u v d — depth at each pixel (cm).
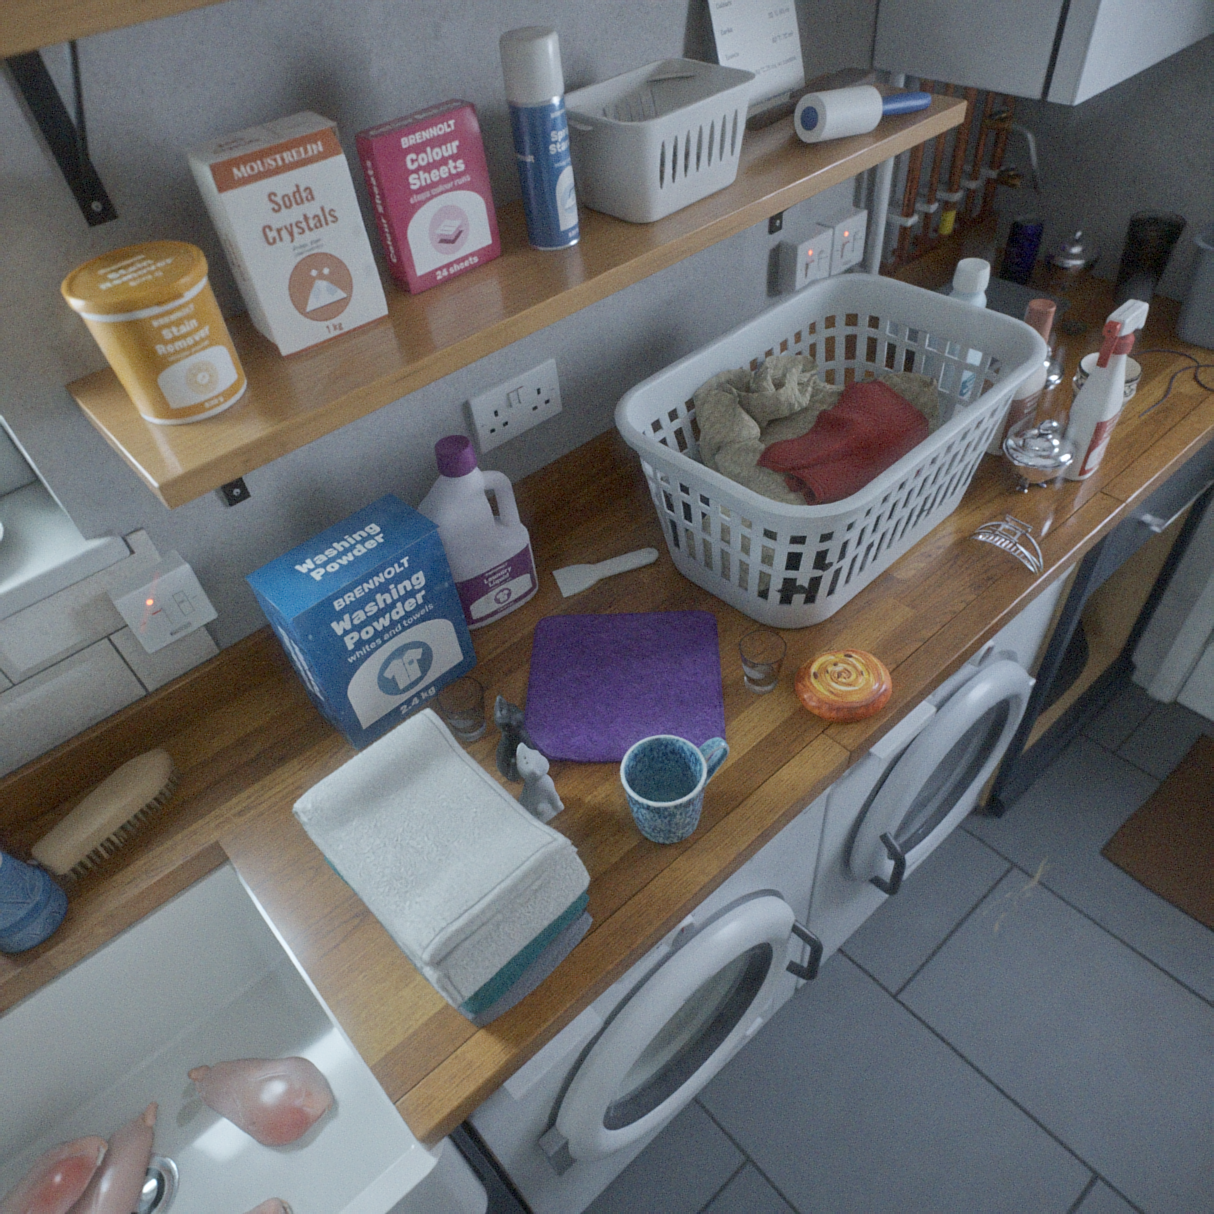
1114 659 213.4
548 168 91.0
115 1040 106.7
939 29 126.3
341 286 84.5
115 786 101.9
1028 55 119.6
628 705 109.9
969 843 193.0
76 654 99.9
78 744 104.5
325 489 111.3
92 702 103.9
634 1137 129.8
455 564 112.5
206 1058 111.6
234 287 91.6
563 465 134.7
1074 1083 159.5
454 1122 81.9
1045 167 170.7
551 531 134.7
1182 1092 157.1
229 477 76.5
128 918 99.2
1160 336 157.7
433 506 108.8
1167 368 150.8
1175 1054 161.4
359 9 86.1
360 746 108.9
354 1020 86.6
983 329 120.5
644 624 119.2
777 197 103.9
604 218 101.9
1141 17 118.5
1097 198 166.8
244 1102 104.2
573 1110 111.1
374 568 96.5
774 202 104.0
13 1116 102.0
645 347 136.1
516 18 96.7
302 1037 112.4
